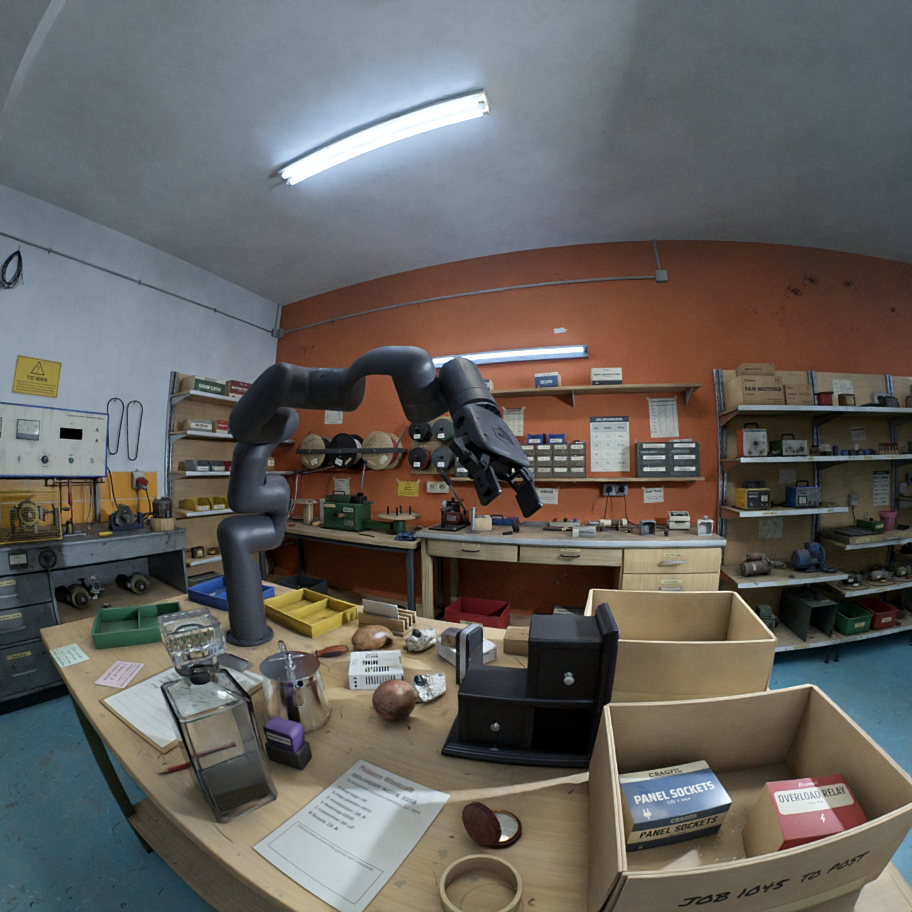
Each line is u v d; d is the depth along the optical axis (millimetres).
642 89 1058
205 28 606
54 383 1417
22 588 876
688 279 2219
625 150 1480
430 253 2695
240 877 178
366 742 450
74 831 350
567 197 1957
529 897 192
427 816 311
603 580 2361
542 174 1764
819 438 1835
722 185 1562
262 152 1419
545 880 212
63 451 1402
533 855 248
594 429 2425
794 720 290
